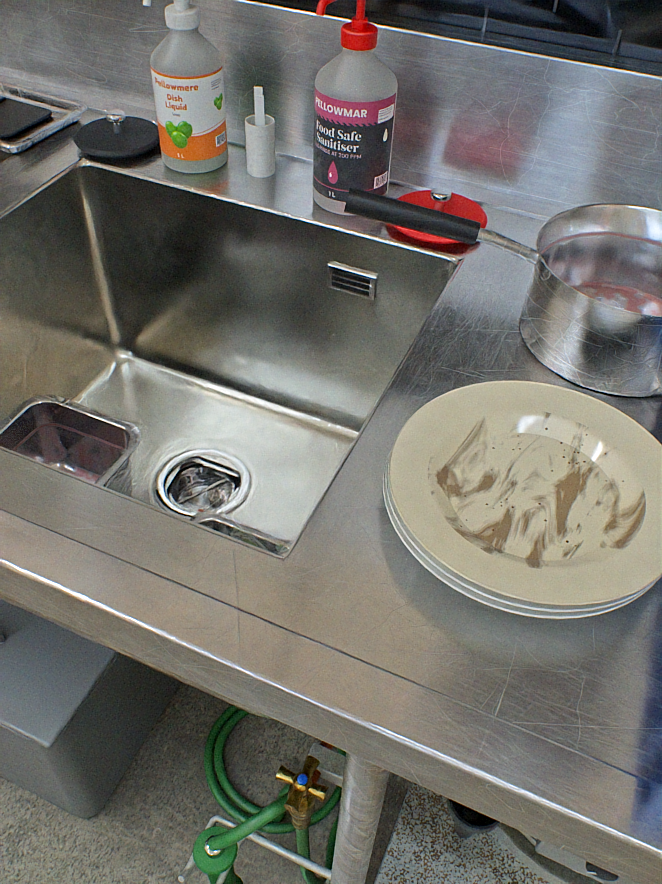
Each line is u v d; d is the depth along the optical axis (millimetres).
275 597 523
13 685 1061
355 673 481
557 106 827
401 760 468
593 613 497
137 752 1338
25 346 956
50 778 1148
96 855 1223
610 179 854
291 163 958
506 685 484
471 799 463
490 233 675
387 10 876
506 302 768
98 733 1151
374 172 842
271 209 879
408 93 885
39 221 910
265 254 922
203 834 899
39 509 569
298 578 534
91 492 582
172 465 1004
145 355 1132
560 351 674
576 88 808
